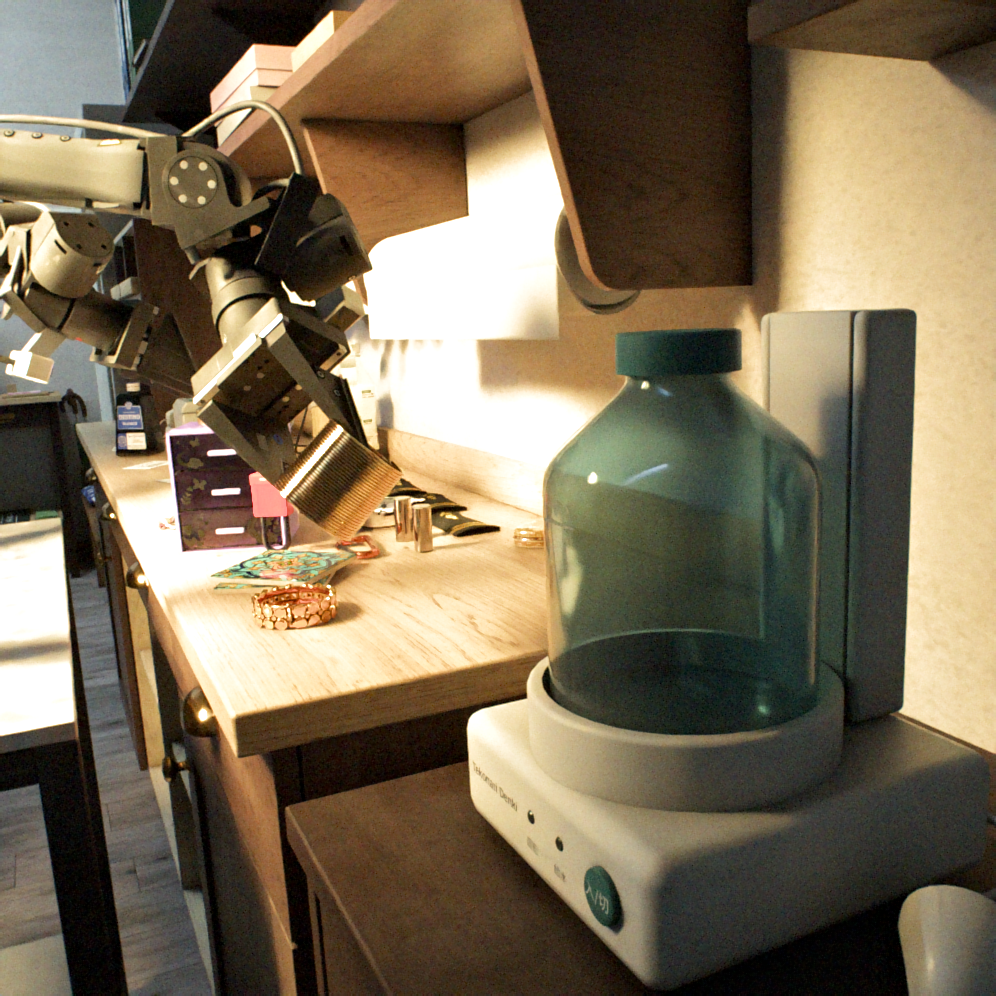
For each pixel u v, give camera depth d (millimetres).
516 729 542
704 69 768
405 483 1445
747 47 782
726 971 439
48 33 4653
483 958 457
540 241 809
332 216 736
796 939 444
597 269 755
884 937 457
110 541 2288
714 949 420
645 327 974
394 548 1071
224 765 892
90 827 729
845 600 518
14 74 4619
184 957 1807
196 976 1752
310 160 1516
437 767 714
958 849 482
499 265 885
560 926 478
